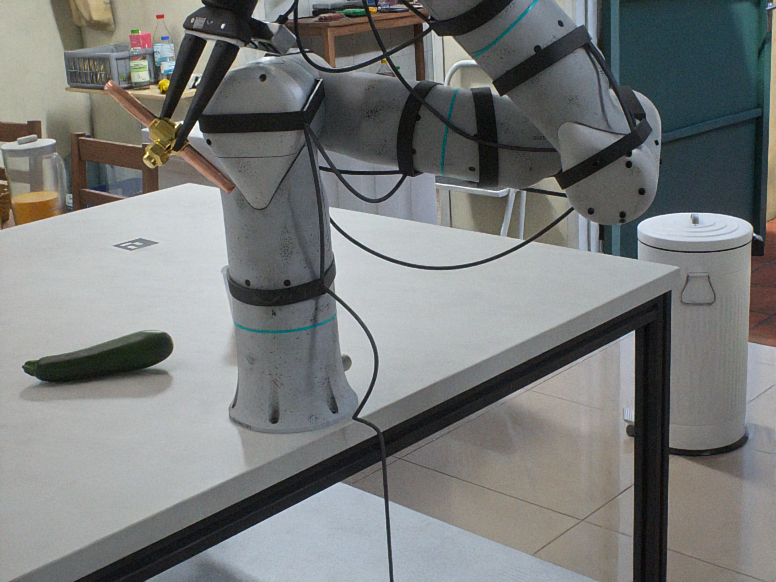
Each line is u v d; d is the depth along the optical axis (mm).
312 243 1369
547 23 1222
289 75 1317
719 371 3171
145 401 1522
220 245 2243
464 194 4567
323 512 2555
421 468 3263
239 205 1349
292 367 1396
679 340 3157
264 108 1292
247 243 1359
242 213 1350
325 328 1408
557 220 1445
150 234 2356
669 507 2967
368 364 1603
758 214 5008
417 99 1349
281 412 1404
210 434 1412
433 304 1832
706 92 4621
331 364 1425
